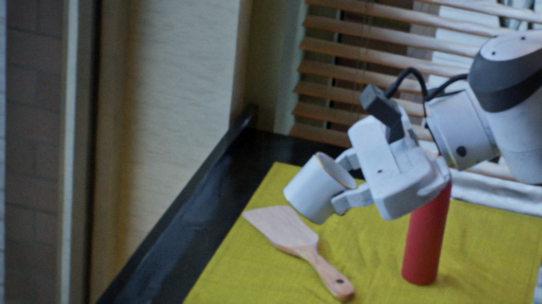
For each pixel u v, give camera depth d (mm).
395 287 1909
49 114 2859
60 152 2355
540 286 1963
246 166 2187
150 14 2207
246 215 2031
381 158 1556
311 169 1550
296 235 1985
